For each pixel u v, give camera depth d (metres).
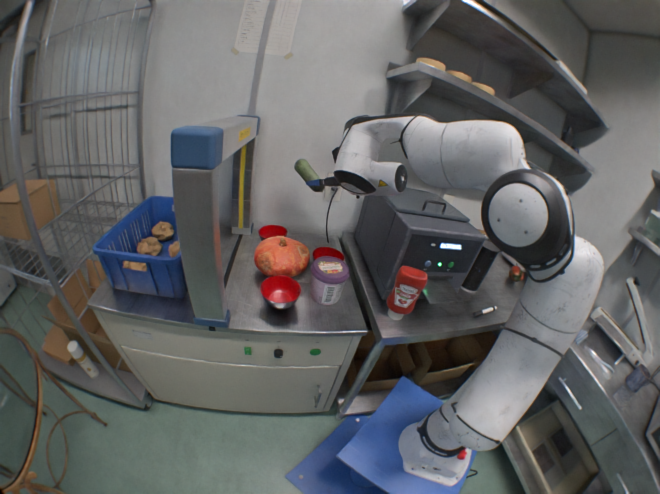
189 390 0.717
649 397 0.316
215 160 0.363
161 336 0.548
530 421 0.848
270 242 0.763
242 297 0.658
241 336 0.590
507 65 0.816
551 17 0.665
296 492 0.648
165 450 0.621
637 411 0.291
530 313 0.253
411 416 0.569
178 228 0.399
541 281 0.232
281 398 0.817
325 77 0.782
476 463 0.809
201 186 0.372
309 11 0.636
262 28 0.640
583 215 1.022
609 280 0.820
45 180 0.481
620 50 0.525
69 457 0.292
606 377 0.465
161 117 0.716
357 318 0.688
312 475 0.728
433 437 0.394
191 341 0.574
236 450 0.755
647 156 0.569
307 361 0.698
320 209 1.056
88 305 0.437
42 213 0.463
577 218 1.065
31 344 0.576
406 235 0.632
